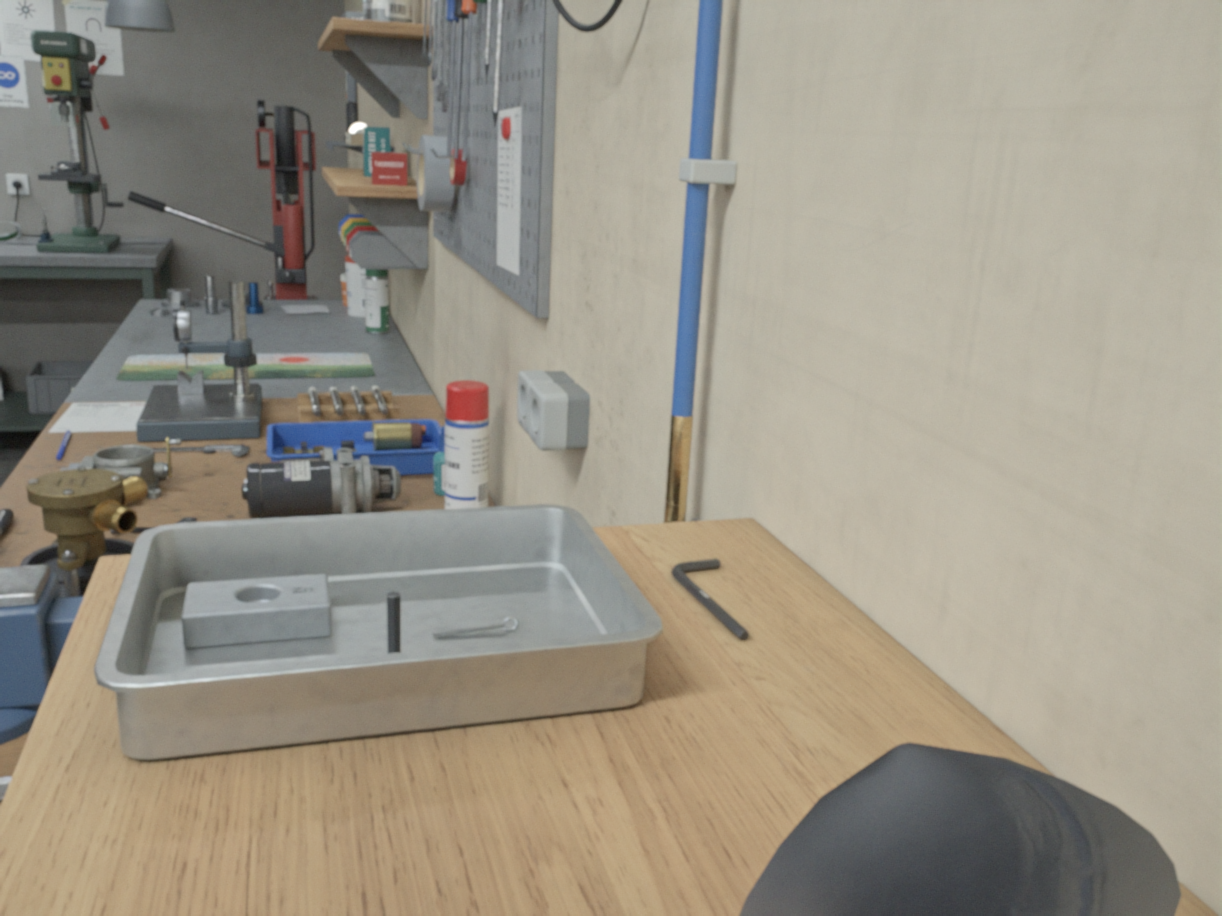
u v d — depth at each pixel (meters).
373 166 2.259
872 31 0.580
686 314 0.786
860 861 0.316
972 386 0.507
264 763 0.437
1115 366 0.419
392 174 2.271
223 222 4.996
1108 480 0.425
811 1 0.645
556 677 0.474
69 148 4.727
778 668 0.537
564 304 1.243
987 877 0.283
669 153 0.889
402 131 2.798
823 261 0.643
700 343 0.839
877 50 0.576
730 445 0.790
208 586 0.545
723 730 0.479
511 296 1.449
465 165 1.705
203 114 4.839
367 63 2.237
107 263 4.225
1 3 4.497
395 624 0.477
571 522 0.615
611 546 0.684
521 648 0.459
